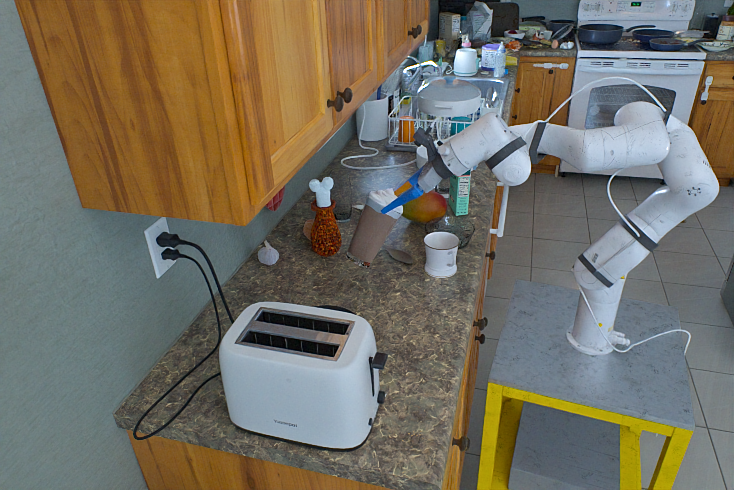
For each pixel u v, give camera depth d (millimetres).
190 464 1100
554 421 1749
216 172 816
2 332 805
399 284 1396
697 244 3241
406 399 1062
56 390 917
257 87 794
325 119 1082
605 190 3906
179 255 1142
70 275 919
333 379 872
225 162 799
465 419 1794
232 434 1003
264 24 810
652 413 1264
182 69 746
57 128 856
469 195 1825
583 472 1586
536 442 1682
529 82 3835
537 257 3178
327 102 1078
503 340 1498
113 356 1044
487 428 1466
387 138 2325
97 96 806
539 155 1195
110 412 1053
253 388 927
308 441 956
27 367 855
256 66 784
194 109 772
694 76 3487
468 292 1356
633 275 2989
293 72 928
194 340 1234
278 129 896
